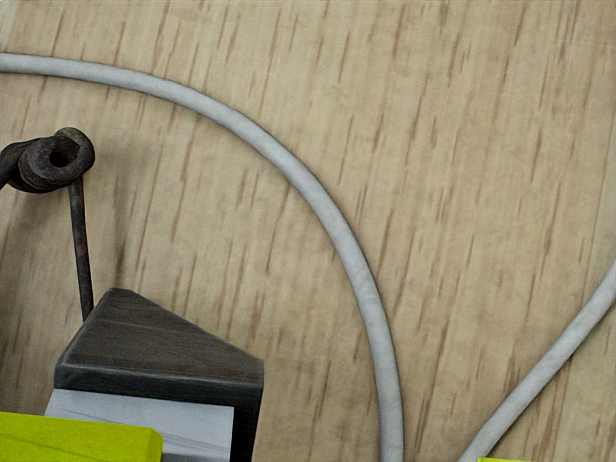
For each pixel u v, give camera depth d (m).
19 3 0.223
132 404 0.158
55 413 0.153
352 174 0.229
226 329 0.224
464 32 0.233
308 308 0.226
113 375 0.159
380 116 0.230
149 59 0.225
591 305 0.227
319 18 0.230
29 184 0.205
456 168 0.231
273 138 0.224
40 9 0.223
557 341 0.227
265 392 0.224
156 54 0.225
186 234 0.224
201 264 0.224
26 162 0.201
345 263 0.224
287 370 0.225
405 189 0.230
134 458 0.136
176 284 0.223
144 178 0.224
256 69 0.228
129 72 0.221
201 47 0.226
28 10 0.223
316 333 0.226
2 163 0.213
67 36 0.223
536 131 0.234
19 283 0.220
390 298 0.228
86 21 0.224
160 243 0.223
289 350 0.225
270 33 0.228
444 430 0.228
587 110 0.235
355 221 0.228
